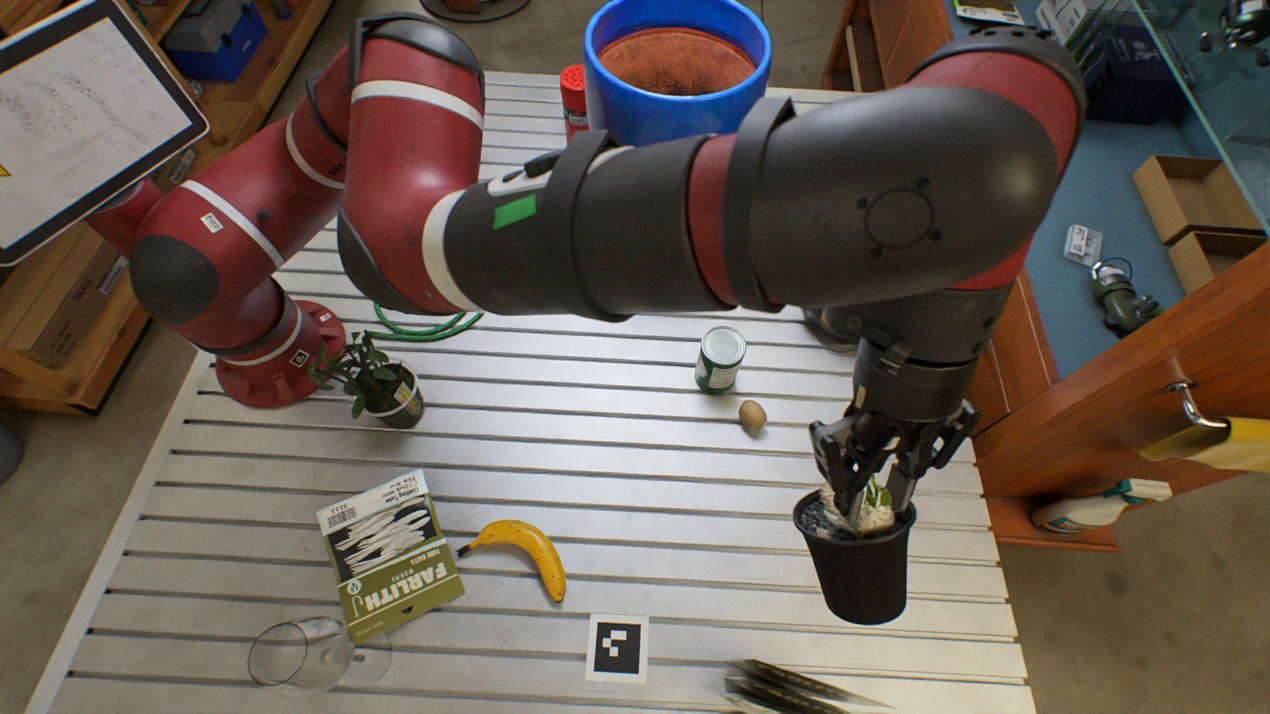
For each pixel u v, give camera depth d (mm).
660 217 260
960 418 445
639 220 267
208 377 975
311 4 2567
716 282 266
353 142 447
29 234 596
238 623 797
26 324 1641
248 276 710
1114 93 1154
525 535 830
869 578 478
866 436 421
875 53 2086
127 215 657
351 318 1039
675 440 945
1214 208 1094
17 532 1587
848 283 236
